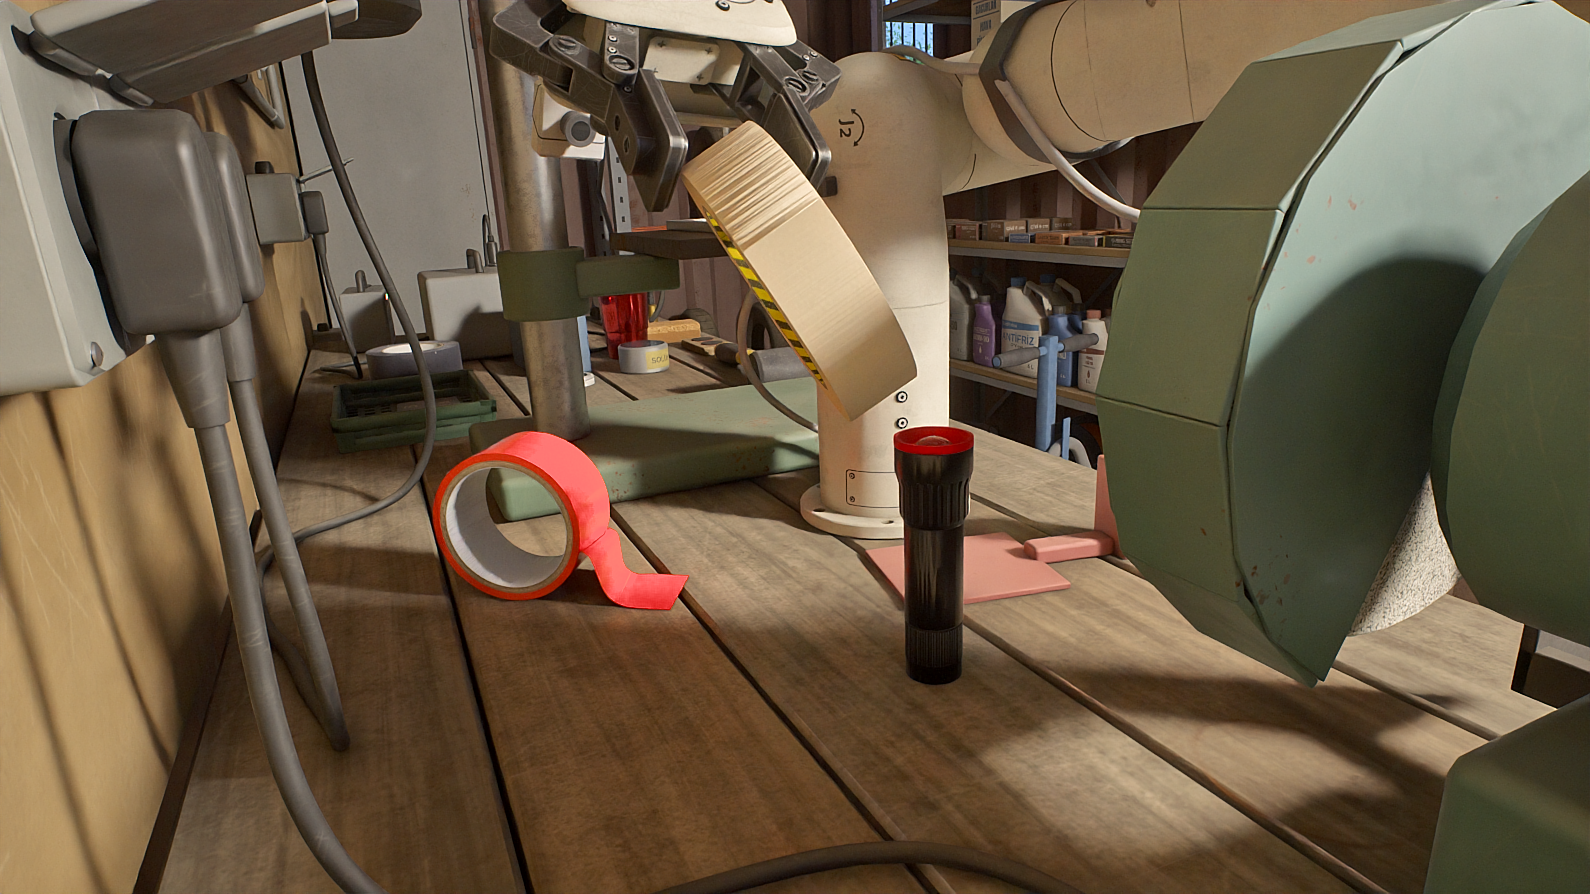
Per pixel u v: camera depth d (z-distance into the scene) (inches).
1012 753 15.35
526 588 21.97
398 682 18.54
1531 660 13.95
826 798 14.46
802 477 30.57
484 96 147.21
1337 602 11.77
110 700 13.49
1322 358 10.44
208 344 9.40
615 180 141.83
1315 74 10.46
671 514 27.58
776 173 11.52
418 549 25.69
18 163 7.45
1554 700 13.75
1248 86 11.22
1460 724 15.67
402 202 104.38
